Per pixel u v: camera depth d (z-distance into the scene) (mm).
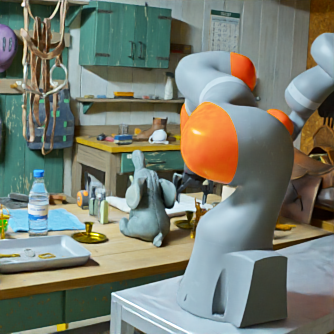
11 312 1513
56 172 3988
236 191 1320
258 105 4964
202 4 4463
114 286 1661
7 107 3713
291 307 1326
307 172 2504
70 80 3953
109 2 3760
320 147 4461
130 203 1919
